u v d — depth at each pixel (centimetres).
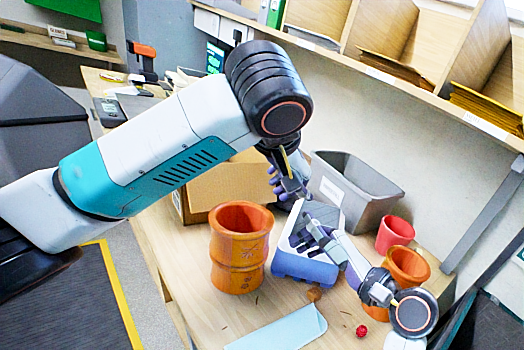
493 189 65.9
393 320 30.8
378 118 82.5
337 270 48.2
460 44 38.9
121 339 88.4
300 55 97.3
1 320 73.7
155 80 100.3
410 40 65.3
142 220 42.1
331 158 78.7
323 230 36.2
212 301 36.6
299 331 38.4
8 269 15.8
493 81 55.9
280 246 43.7
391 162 83.9
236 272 36.1
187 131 18.4
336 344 40.4
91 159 17.8
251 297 40.4
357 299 51.0
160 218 44.5
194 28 108.5
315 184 72.2
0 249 15.6
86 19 109.1
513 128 38.9
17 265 16.2
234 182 46.4
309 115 23.3
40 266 17.4
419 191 80.2
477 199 69.4
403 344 30.3
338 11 71.9
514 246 62.5
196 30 109.6
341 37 78.9
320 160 67.2
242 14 89.3
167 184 21.5
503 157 62.3
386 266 43.7
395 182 84.9
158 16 96.0
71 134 100.0
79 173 17.6
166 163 19.1
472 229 66.1
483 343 73.4
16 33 93.7
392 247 46.5
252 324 36.7
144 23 94.1
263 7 68.9
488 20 39.3
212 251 34.6
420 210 81.7
